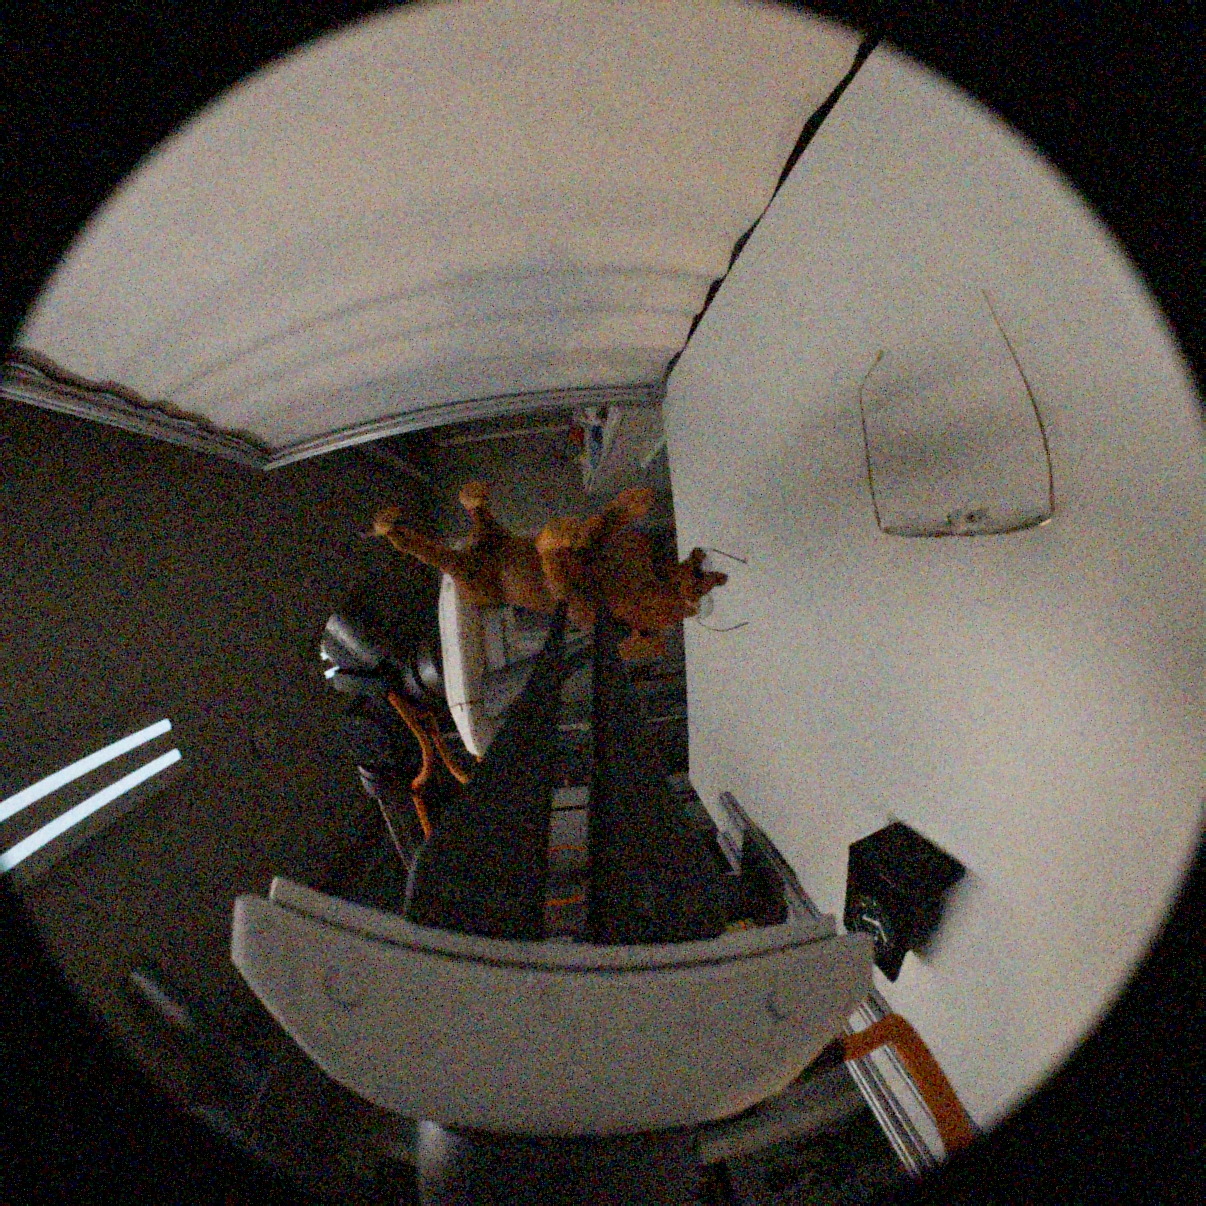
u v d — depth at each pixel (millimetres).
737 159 188
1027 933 85
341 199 178
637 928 55
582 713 2984
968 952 124
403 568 2638
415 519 2919
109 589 476
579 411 1176
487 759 76
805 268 239
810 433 319
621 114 147
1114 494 64
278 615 1253
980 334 113
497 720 198
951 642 192
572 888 1955
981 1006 88
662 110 140
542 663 99
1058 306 56
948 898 161
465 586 139
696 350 543
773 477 405
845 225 168
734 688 594
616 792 75
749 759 546
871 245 157
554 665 99
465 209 246
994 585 153
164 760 563
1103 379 50
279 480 1246
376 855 1421
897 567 239
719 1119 510
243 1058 283
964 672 180
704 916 57
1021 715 133
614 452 1405
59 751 248
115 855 337
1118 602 70
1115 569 71
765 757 492
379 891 1294
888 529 220
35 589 239
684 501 745
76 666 358
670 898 59
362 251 268
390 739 270
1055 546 107
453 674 209
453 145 160
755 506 461
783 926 61
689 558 131
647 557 1346
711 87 108
